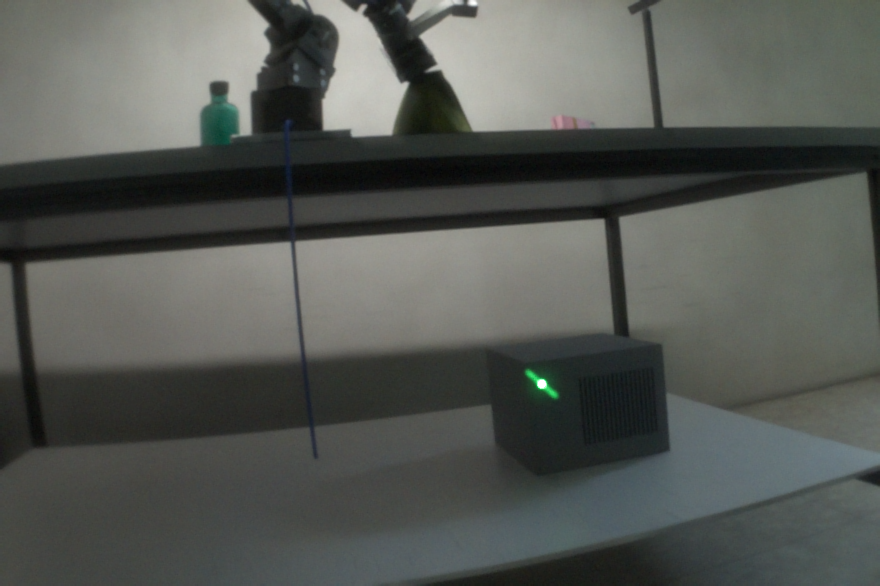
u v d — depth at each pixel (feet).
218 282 7.129
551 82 8.538
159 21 6.971
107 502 4.160
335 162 2.948
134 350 6.768
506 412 5.180
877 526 4.805
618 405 4.828
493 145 3.163
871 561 4.257
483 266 8.150
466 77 8.176
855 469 4.019
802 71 9.884
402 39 3.769
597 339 5.533
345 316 7.588
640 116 8.931
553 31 8.578
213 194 2.784
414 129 4.023
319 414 7.432
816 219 9.831
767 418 8.458
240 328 7.187
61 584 2.785
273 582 3.049
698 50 9.282
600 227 8.672
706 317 9.129
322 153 2.913
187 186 2.773
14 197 2.479
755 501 3.741
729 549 4.826
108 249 6.001
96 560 3.149
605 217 7.663
